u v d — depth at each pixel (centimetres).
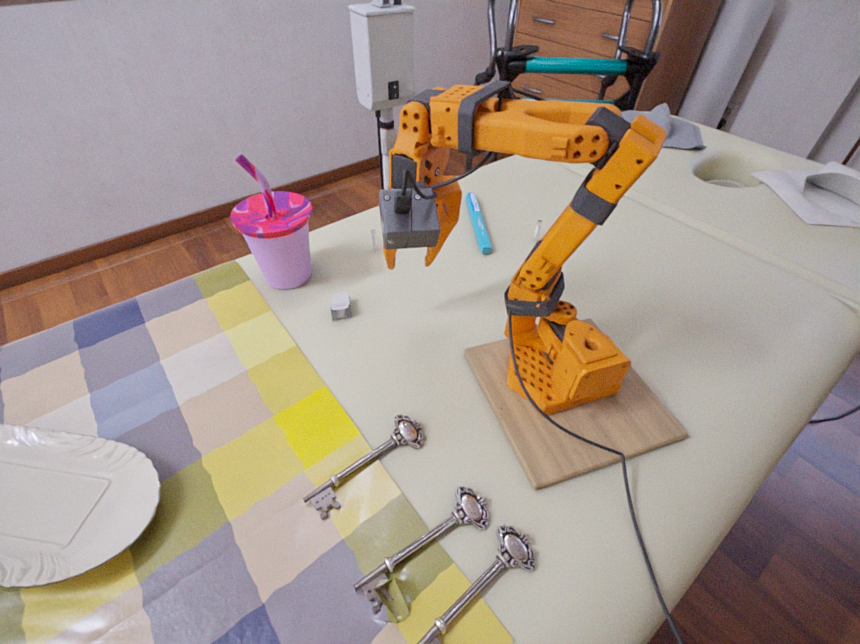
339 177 209.9
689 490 37.6
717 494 38.0
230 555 32.9
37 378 44.2
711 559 93.8
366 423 41.3
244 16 151.0
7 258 147.7
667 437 39.7
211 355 46.7
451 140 33.3
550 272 35.4
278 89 171.4
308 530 34.3
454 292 54.8
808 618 86.4
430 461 38.7
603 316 52.2
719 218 68.3
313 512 35.3
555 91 209.6
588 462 37.9
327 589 31.4
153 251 168.2
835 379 49.7
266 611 30.4
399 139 35.0
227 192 181.7
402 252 60.6
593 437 39.6
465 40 212.3
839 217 68.7
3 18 117.5
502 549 32.8
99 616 30.0
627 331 50.5
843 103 169.1
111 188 155.1
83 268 160.1
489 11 152.5
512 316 42.2
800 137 180.7
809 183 76.2
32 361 45.6
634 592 32.5
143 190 161.8
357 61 85.3
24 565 31.1
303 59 170.9
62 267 158.2
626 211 69.4
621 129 29.0
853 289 56.9
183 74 149.4
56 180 144.1
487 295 54.5
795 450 112.5
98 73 135.7
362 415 41.9
